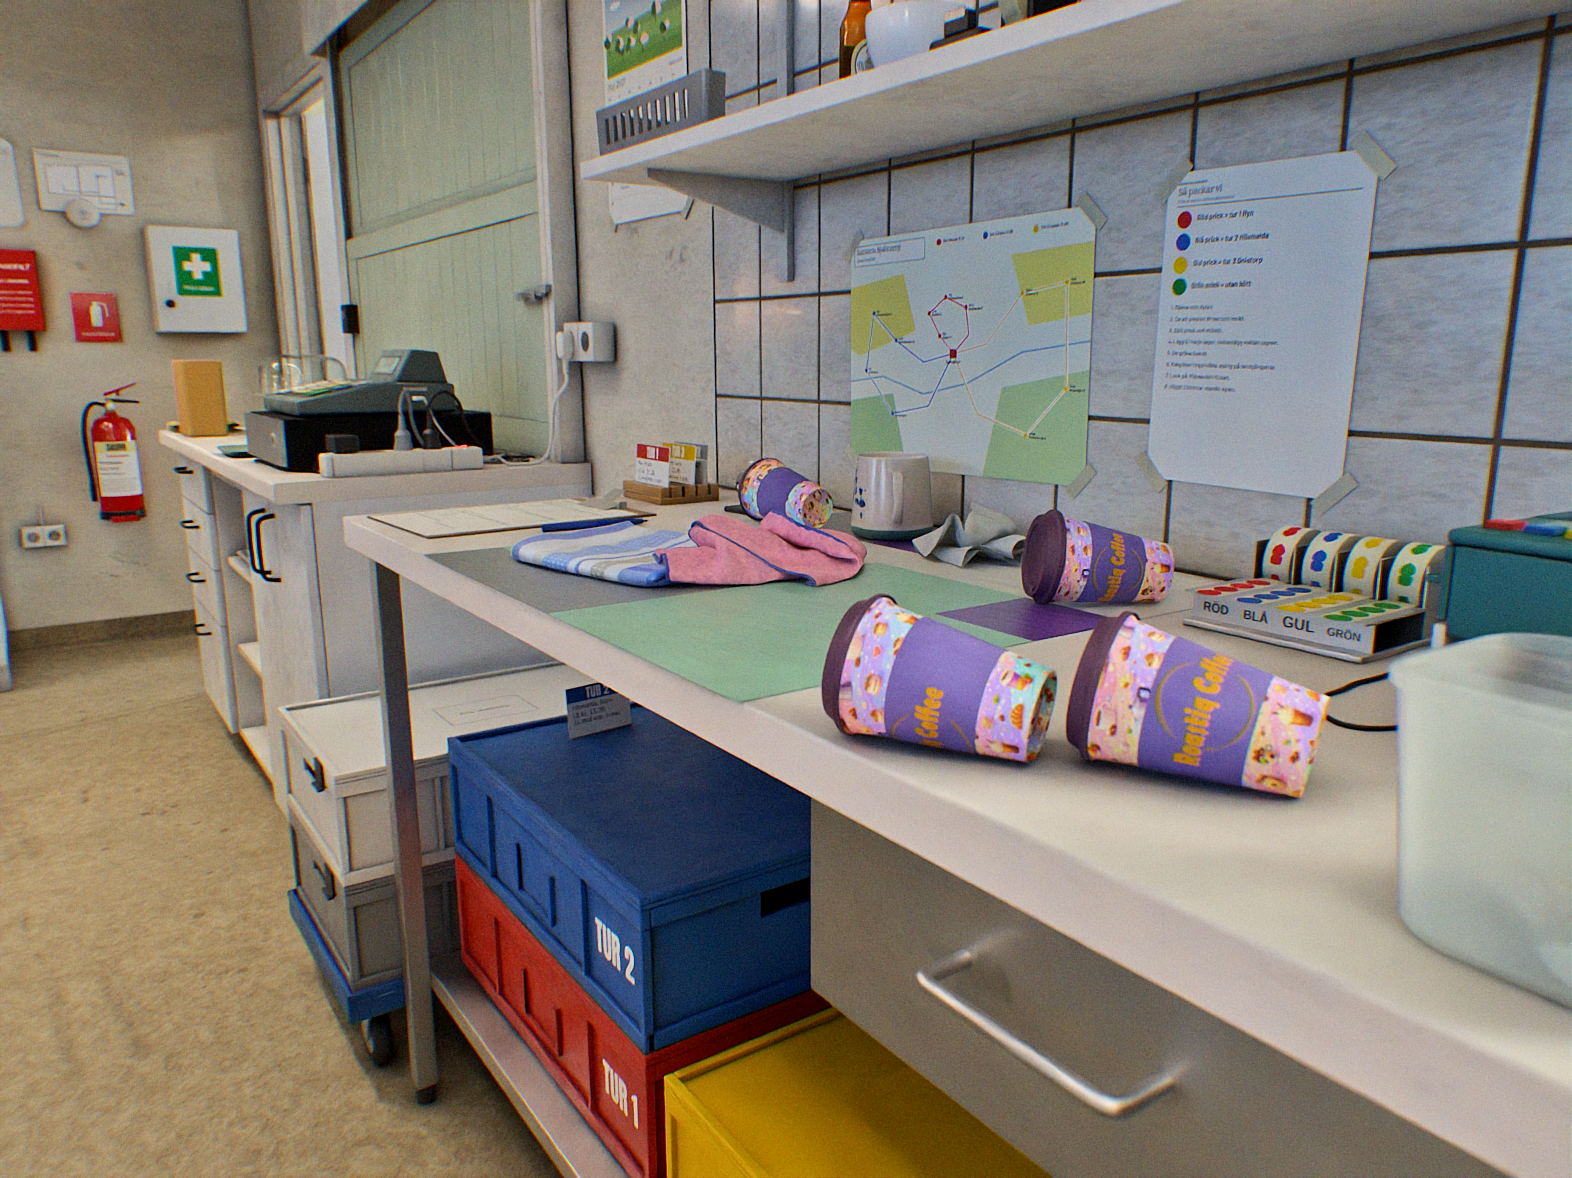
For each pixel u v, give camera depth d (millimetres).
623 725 1683
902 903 643
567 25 2130
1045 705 635
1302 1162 448
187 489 3215
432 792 1737
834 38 1492
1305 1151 446
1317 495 1016
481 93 2453
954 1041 620
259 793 2920
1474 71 871
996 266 1303
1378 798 566
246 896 2367
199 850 2586
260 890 2394
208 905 2329
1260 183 1025
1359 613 830
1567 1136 346
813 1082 1139
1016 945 569
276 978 2057
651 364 2022
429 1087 1709
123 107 4145
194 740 3320
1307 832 526
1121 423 1186
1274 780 552
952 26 1018
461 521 1475
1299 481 1029
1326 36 867
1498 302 877
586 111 2109
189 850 2586
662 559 1095
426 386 2226
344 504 2012
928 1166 1021
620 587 1072
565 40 2126
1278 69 968
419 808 1729
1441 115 894
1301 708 547
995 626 918
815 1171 1015
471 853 1596
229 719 3081
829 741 651
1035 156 1237
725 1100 1111
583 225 2178
